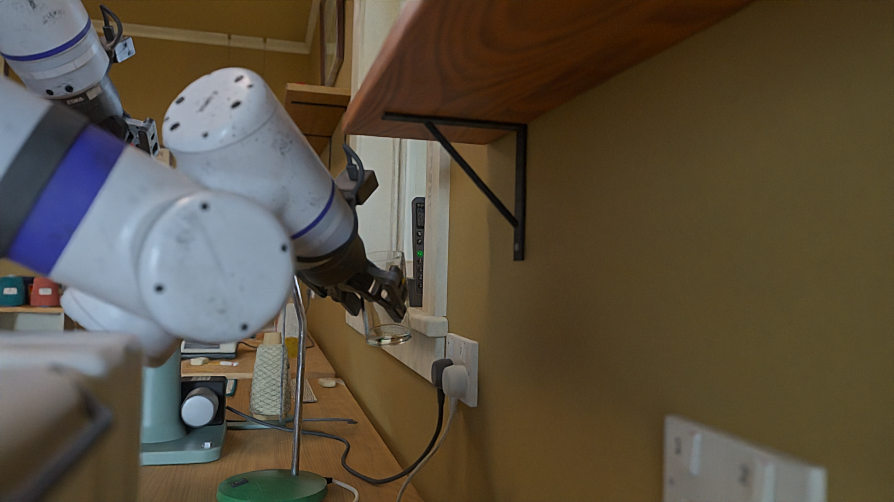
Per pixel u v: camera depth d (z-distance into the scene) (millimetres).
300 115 2425
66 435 241
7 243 395
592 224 543
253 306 440
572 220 578
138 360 355
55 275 419
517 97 581
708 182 402
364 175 779
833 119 315
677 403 425
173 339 572
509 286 720
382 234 1920
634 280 479
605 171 525
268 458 1148
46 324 4150
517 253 687
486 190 678
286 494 914
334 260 716
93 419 258
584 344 549
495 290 763
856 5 305
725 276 385
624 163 498
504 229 741
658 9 380
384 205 1923
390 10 1940
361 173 745
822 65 322
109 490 295
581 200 563
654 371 451
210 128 559
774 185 350
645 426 459
